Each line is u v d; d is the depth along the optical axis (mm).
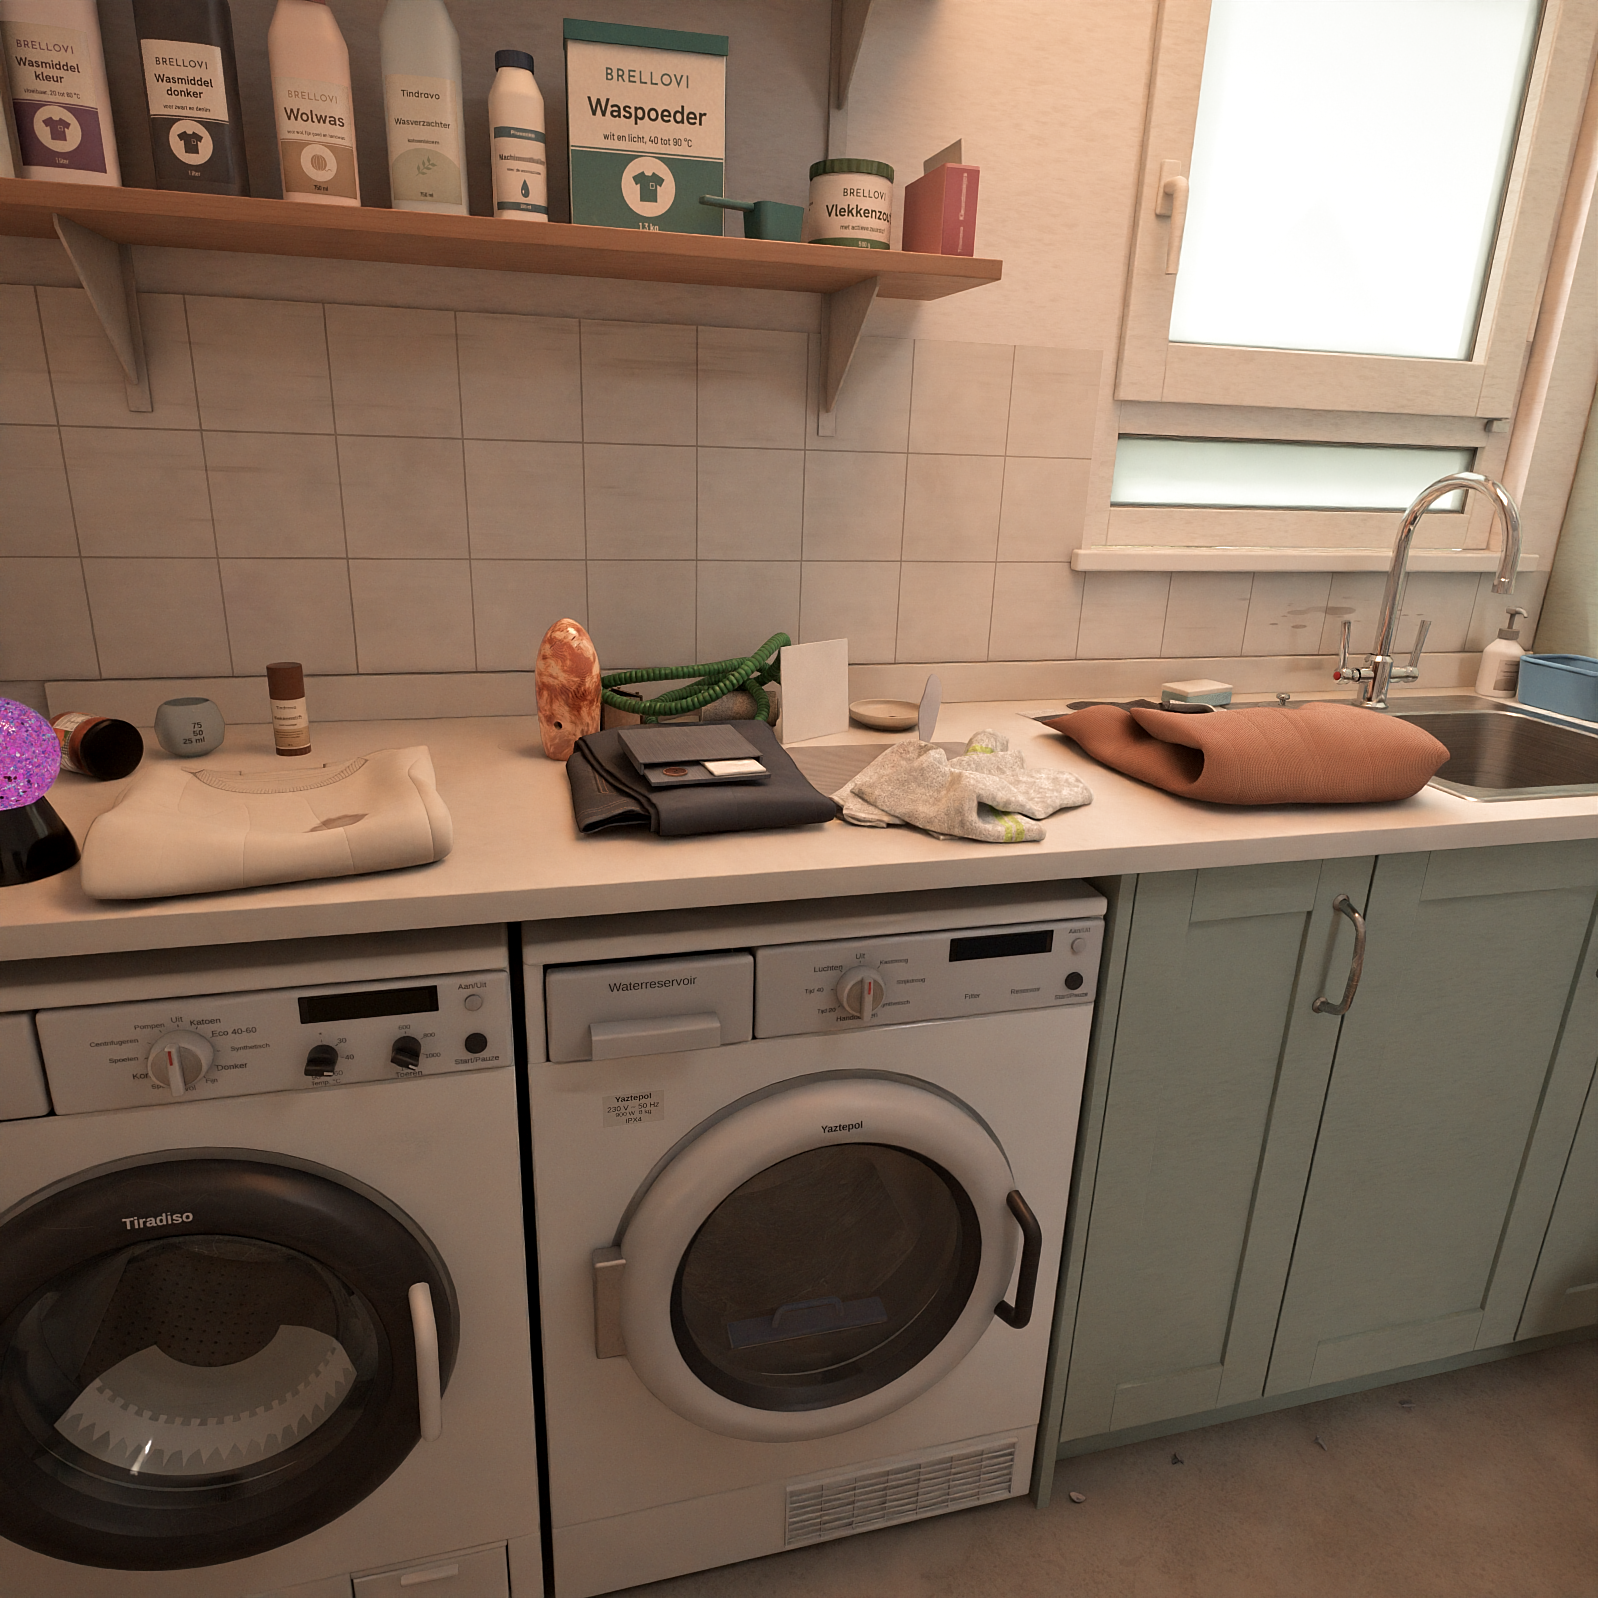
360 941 981
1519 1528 1390
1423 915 1259
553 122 1304
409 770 1076
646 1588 1282
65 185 1016
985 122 1430
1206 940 1187
